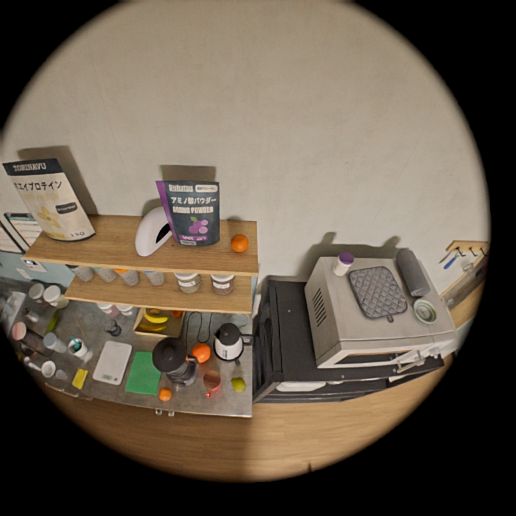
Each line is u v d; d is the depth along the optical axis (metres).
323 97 0.538
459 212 0.779
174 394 1.069
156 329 1.267
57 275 1.275
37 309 1.332
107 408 1.600
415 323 0.677
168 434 1.514
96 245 0.759
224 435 1.531
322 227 0.877
